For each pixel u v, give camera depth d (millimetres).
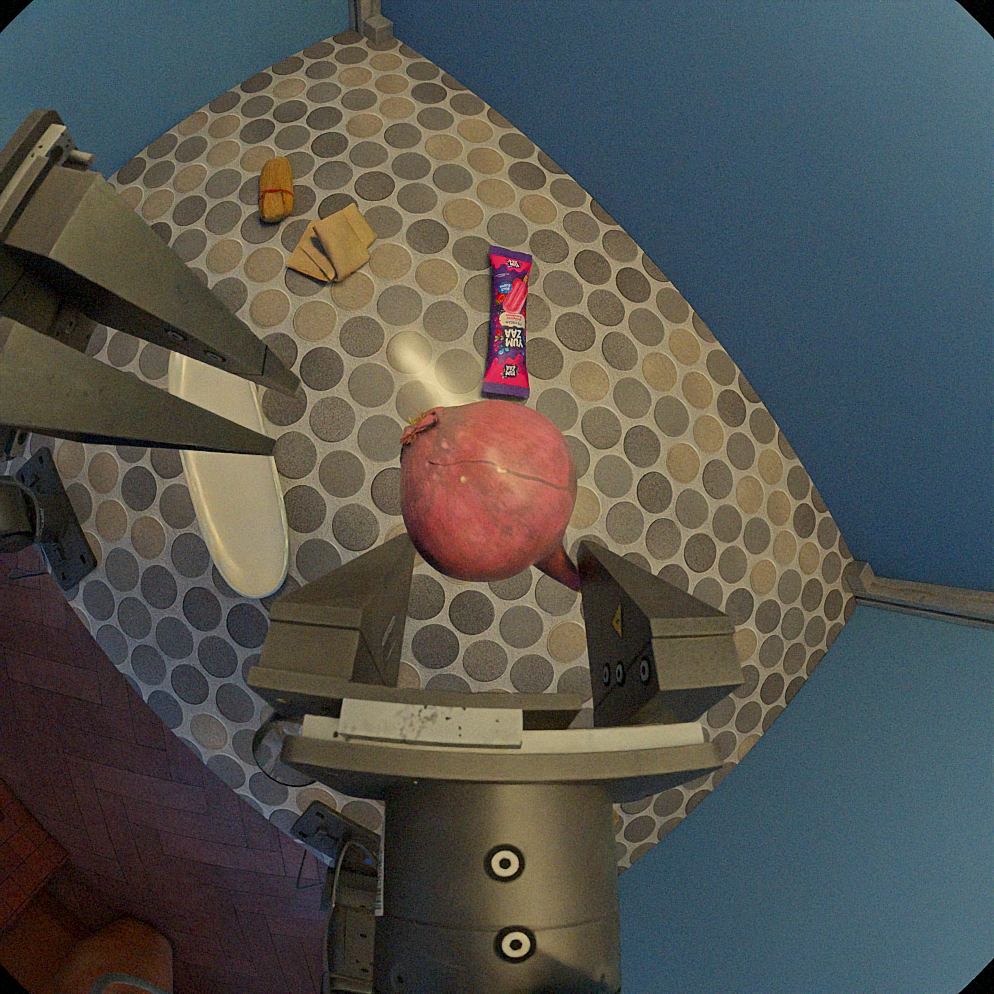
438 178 540
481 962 61
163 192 470
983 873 192
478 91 541
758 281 470
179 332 106
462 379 542
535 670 552
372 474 523
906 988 158
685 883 483
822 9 170
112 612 458
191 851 1129
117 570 462
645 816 579
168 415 107
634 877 551
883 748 425
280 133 500
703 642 110
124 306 93
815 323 442
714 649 109
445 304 540
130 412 97
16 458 429
